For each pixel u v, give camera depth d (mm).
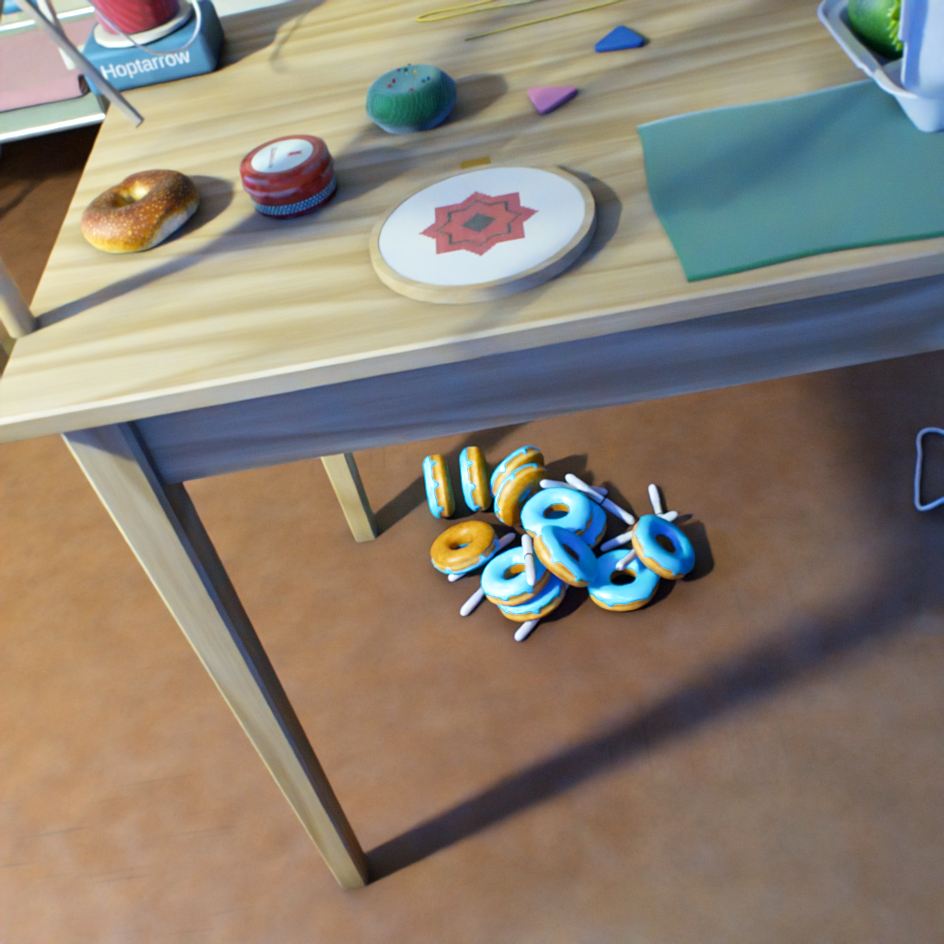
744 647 1516
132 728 1607
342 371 814
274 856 1426
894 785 1343
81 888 1444
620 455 1812
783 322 860
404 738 1513
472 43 1131
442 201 911
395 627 1649
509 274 823
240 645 1063
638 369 883
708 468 1757
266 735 1157
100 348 871
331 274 885
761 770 1388
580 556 1593
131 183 1005
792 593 1564
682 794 1384
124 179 1014
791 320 859
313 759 1233
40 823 1524
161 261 946
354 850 1339
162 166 1066
